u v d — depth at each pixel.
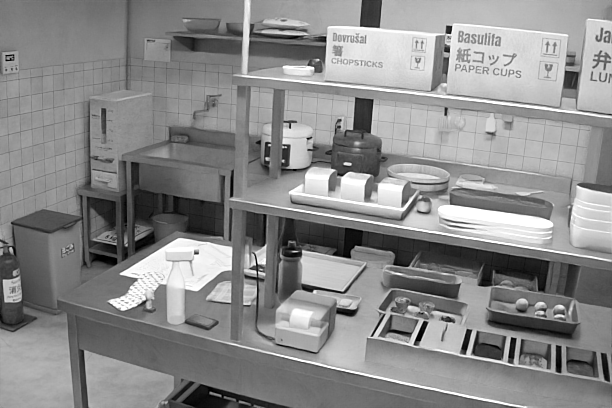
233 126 4.451
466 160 3.991
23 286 3.754
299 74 1.700
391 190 1.680
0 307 3.527
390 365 1.765
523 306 2.123
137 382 3.127
